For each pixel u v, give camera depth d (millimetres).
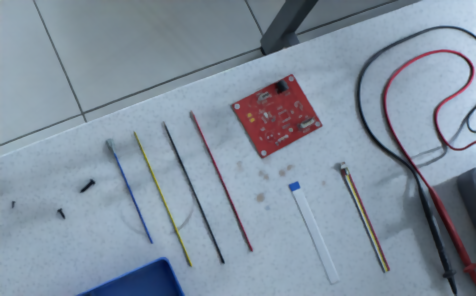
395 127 843
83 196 829
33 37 1804
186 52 1799
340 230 824
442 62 856
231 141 839
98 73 1790
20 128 1769
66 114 1775
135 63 1794
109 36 1805
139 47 1801
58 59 1797
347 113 845
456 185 832
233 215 826
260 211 827
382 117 844
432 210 815
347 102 847
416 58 853
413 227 825
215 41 1804
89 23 1810
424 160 837
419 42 859
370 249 821
